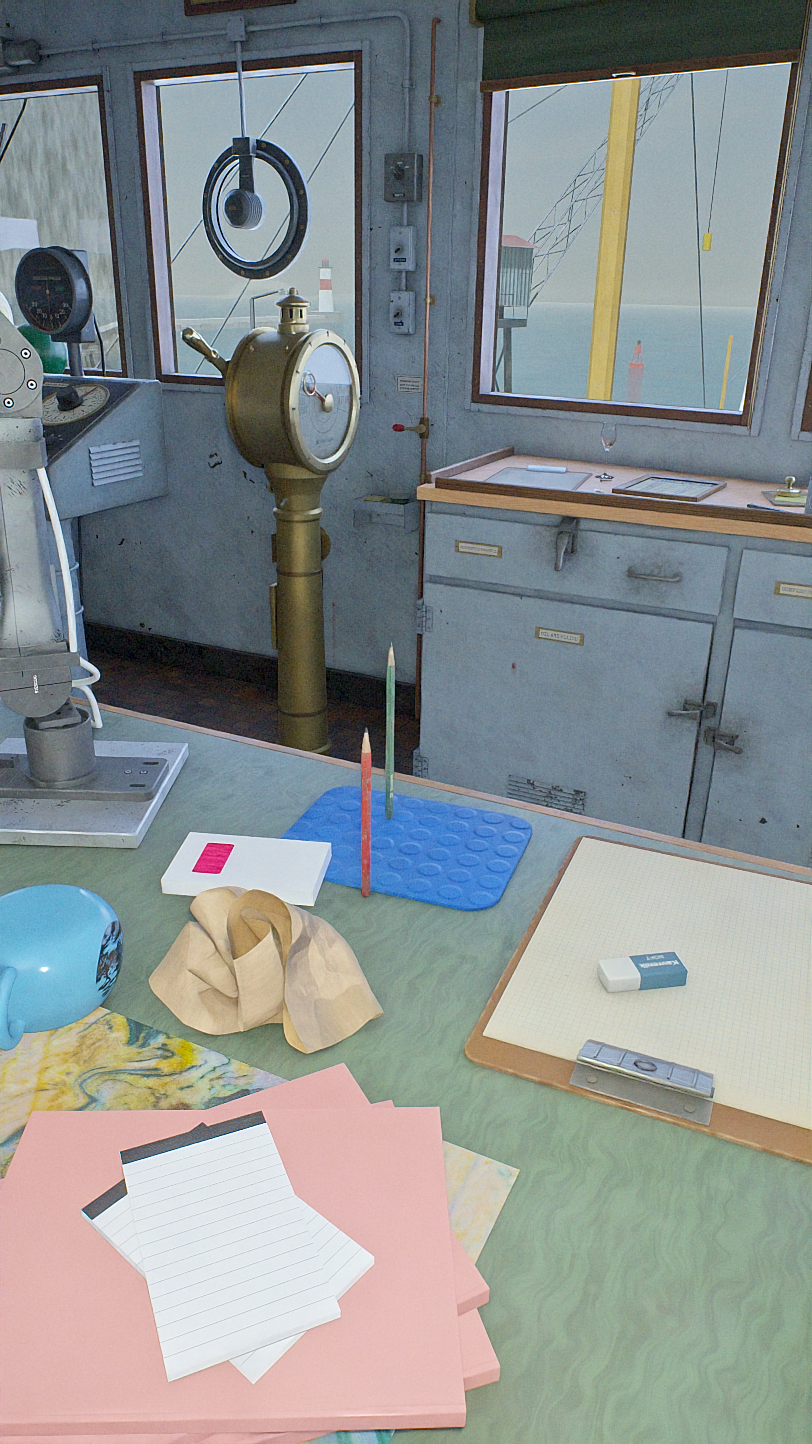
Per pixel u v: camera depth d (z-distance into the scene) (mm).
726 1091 607
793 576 2032
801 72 2144
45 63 3129
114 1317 440
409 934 760
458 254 2772
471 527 2307
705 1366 453
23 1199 496
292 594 2571
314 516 2505
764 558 2045
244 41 2826
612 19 2332
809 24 2134
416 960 730
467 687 2463
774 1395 441
